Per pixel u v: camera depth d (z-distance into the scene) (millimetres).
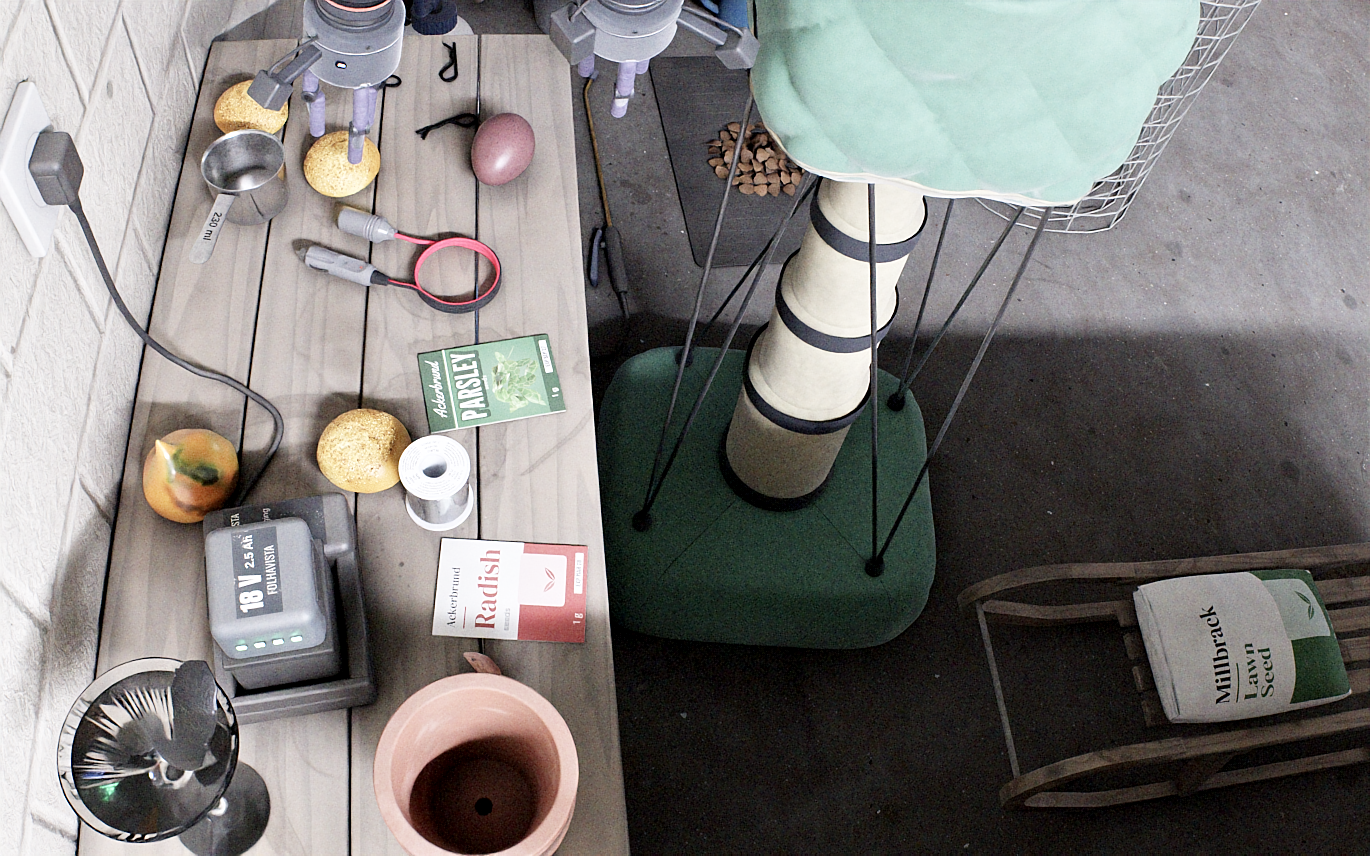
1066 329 2097
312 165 992
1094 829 1595
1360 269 2322
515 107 1099
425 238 998
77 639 737
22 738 633
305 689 724
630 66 827
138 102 889
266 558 672
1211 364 2104
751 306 2024
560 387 930
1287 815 1637
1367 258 2346
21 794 623
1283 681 1430
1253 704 1429
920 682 1689
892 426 1707
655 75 2312
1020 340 2067
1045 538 1849
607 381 1902
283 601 660
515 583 835
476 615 818
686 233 2096
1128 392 2038
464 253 994
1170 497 1926
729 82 2327
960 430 1942
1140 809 1619
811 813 1564
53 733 682
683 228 2101
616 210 2105
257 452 866
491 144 997
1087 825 1597
